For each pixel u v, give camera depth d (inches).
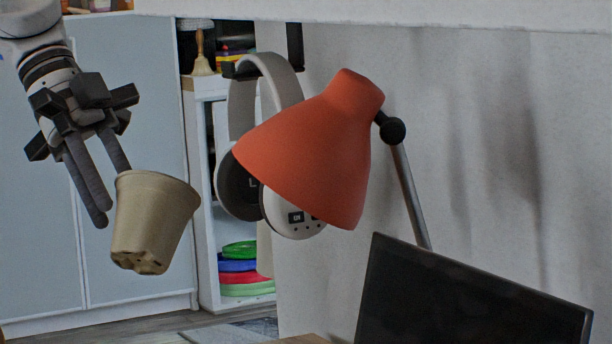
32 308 190.51
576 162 50.46
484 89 55.55
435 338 43.04
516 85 53.40
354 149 49.91
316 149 49.33
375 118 50.74
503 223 55.55
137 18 191.72
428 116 59.98
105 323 196.89
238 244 207.67
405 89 61.55
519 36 52.78
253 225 212.64
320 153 49.32
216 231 210.44
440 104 58.90
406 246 45.60
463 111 57.25
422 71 59.95
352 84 49.90
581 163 50.19
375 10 39.27
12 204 187.90
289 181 49.00
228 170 59.28
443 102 58.65
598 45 48.37
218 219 210.35
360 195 50.51
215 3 50.57
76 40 188.80
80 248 192.43
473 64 56.07
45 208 189.69
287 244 76.13
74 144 60.38
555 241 52.35
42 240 190.01
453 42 57.27
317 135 49.48
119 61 191.41
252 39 202.69
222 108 190.65
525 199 53.86
